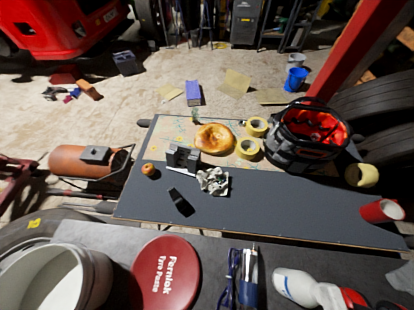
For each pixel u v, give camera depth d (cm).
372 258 49.9
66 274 42.8
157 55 313.6
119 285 46.8
